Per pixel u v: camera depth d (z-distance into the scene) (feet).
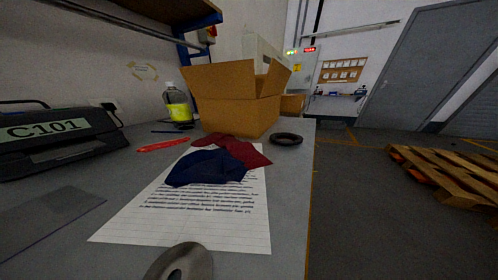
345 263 2.006
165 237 0.470
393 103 7.194
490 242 2.229
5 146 0.728
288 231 0.484
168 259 0.394
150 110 2.254
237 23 3.672
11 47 1.143
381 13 5.722
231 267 0.390
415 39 5.734
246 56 2.287
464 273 1.873
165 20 1.989
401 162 4.574
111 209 0.590
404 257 2.060
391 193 3.279
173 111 1.536
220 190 0.681
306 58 7.178
